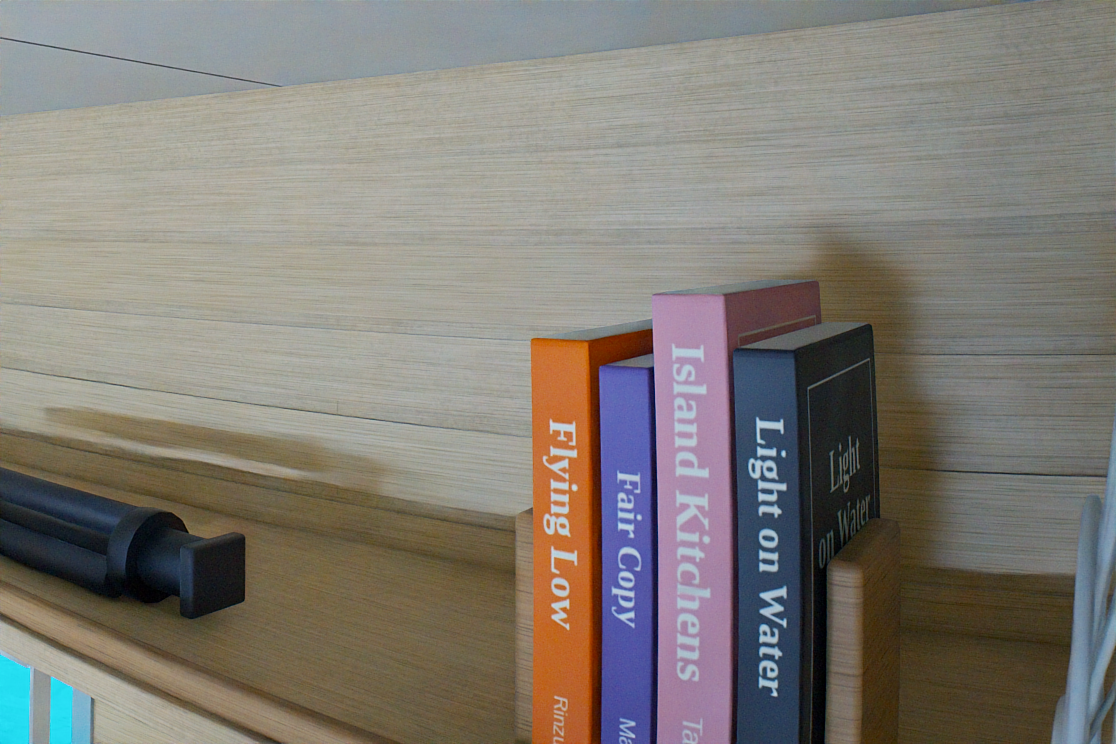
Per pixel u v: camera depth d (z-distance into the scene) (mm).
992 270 556
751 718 337
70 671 555
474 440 750
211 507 893
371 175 851
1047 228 544
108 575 648
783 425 351
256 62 809
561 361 417
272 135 930
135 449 961
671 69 711
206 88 951
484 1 596
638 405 394
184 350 945
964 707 435
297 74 865
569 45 725
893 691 367
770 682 335
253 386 888
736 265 655
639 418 393
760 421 357
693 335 382
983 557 528
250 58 792
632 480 390
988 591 522
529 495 715
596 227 721
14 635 595
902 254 591
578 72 756
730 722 344
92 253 1045
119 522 661
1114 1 539
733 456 366
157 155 1017
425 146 828
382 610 637
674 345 387
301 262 880
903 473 566
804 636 334
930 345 575
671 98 707
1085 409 510
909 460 569
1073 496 504
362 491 801
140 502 915
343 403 833
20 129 1160
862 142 618
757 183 656
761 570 346
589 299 715
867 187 611
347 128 879
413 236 820
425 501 766
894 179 602
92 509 695
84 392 1018
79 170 1085
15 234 1134
